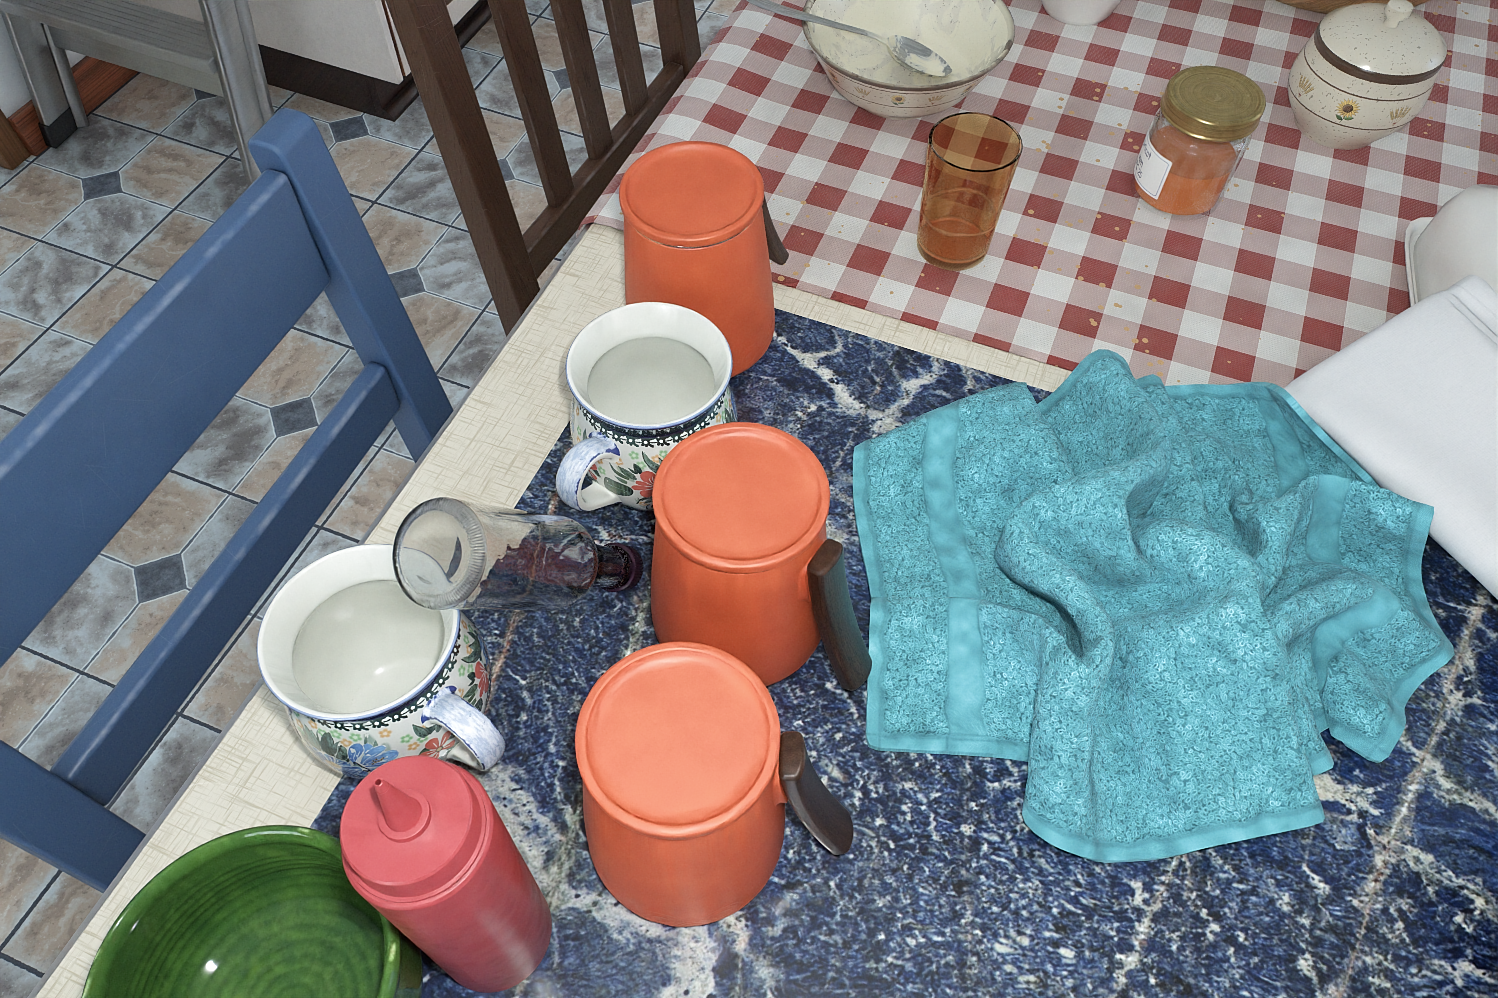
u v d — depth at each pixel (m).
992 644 0.582
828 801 0.504
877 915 0.526
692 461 0.526
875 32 0.893
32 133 1.937
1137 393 0.642
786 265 0.769
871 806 0.555
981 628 0.584
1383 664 0.593
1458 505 0.597
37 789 0.561
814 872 0.537
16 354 1.704
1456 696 0.593
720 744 0.446
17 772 0.547
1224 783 0.535
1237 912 0.529
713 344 0.604
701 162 0.645
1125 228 0.793
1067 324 0.740
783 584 0.512
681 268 0.625
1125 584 0.591
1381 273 0.769
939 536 0.640
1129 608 0.600
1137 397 0.638
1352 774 0.568
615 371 0.649
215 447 1.608
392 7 0.783
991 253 0.777
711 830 0.424
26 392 1.662
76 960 0.513
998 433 0.647
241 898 0.501
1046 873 0.538
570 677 0.593
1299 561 0.631
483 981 0.482
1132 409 0.636
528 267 0.991
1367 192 0.816
